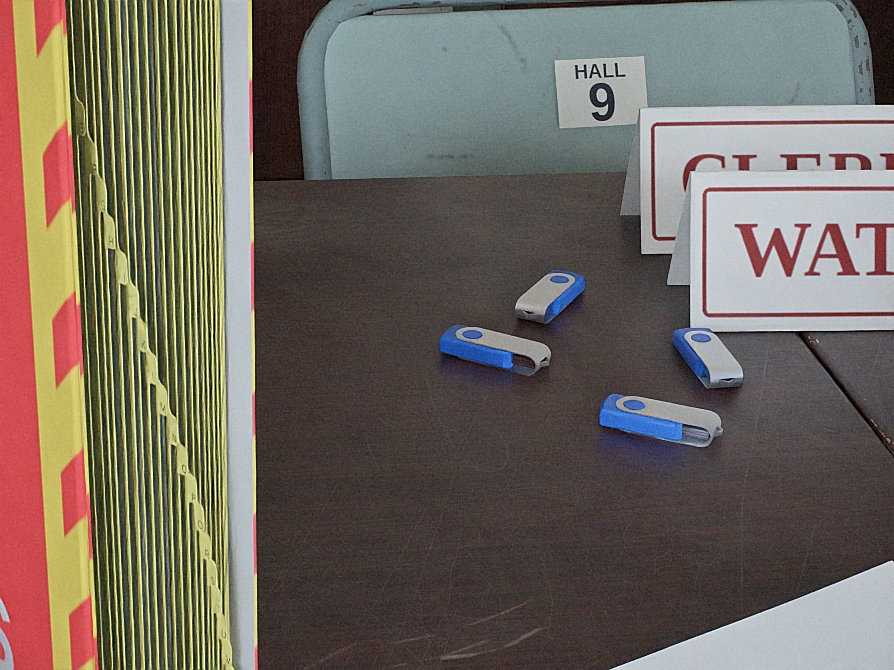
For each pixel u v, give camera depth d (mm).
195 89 490
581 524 780
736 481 817
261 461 820
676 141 1046
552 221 1090
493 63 1403
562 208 1109
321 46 1369
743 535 776
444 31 1393
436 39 1392
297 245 1045
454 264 1027
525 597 729
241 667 570
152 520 529
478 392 887
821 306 960
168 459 525
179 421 524
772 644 672
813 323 960
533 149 1411
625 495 803
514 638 703
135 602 537
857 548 769
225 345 532
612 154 1426
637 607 725
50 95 463
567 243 1060
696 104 1443
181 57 483
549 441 845
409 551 756
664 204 1046
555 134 1415
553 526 778
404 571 743
